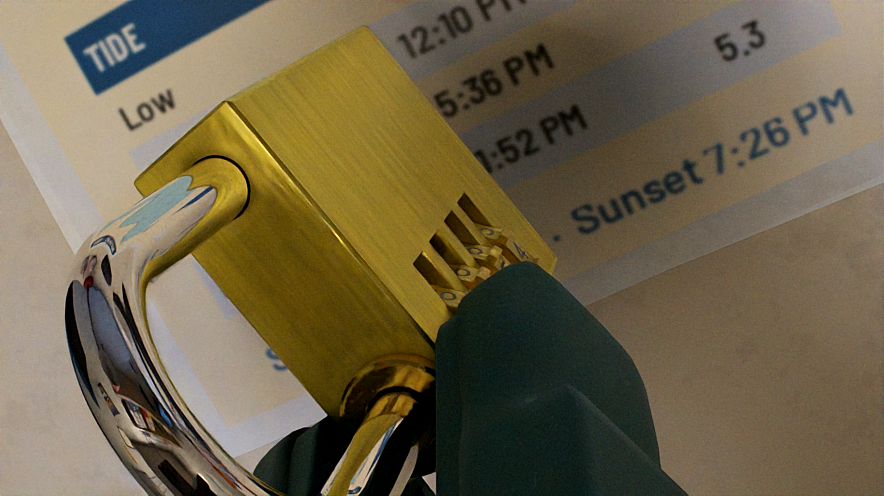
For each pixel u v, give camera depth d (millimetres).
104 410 100
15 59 249
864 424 255
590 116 238
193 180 126
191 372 265
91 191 256
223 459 102
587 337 129
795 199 238
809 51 229
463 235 164
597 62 235
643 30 232
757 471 261
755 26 229
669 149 238
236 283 138
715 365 255
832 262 245
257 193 134
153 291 261
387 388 135
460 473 109
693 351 255
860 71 229
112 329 102
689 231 243
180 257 119
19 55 249
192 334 262
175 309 261
